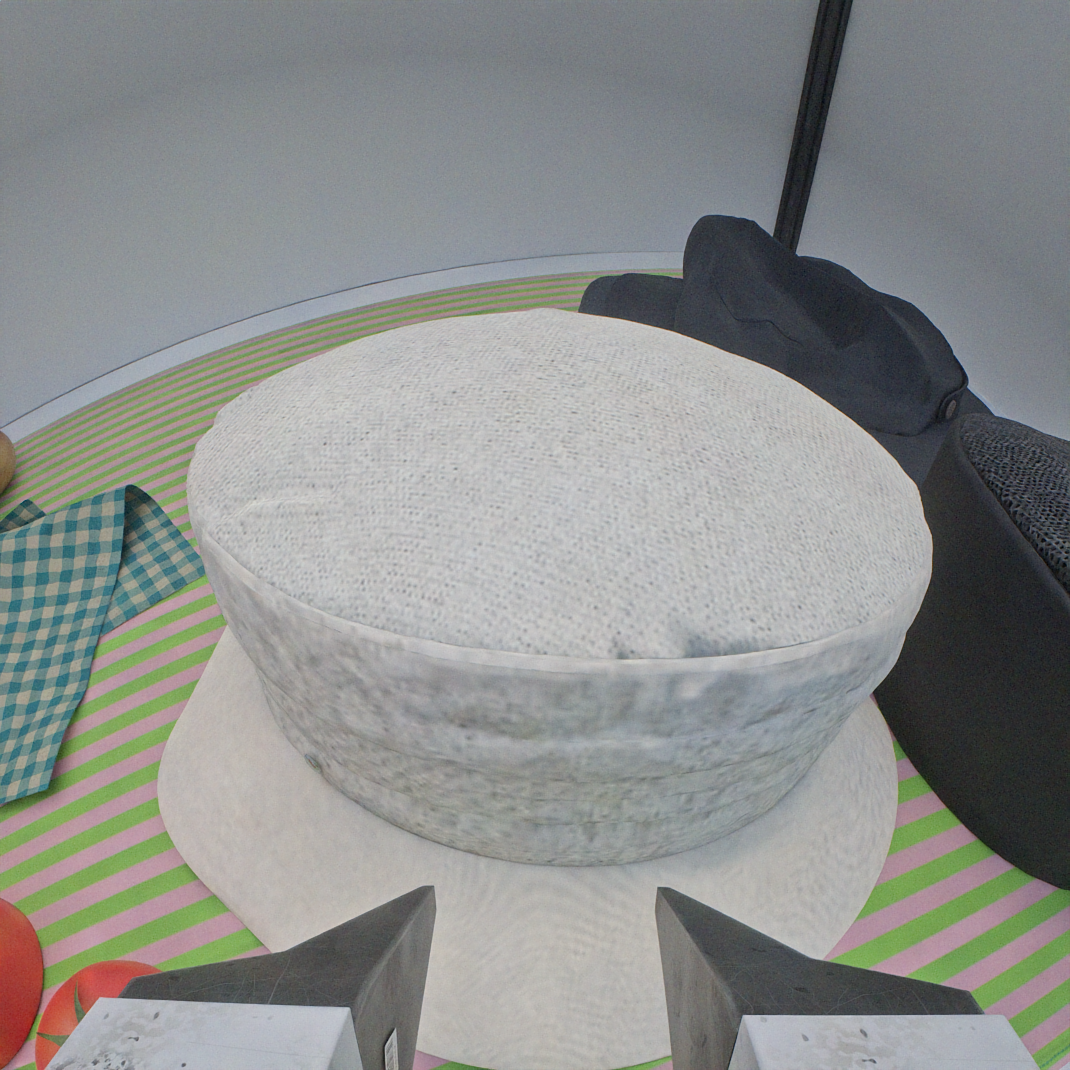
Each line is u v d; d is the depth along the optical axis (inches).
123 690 10.58
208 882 9.00
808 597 3.98
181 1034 3.03
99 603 11.21
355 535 4.41
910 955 8.02
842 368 9.57
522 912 7.59
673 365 4.05
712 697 4.39
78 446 13.49
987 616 5.85
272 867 8.55
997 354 10.11
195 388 13.58
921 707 7.96
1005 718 6.39
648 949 7.57
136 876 9.55
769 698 4.47
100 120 6.97
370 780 6.86
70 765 10.29
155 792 9.91
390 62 7.35
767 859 7.38
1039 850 7.42
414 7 5.73
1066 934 7.73
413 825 7.26
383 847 7.79
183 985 3.54
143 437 13.09
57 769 10.31
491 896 7.61
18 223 8.90
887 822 8.26
